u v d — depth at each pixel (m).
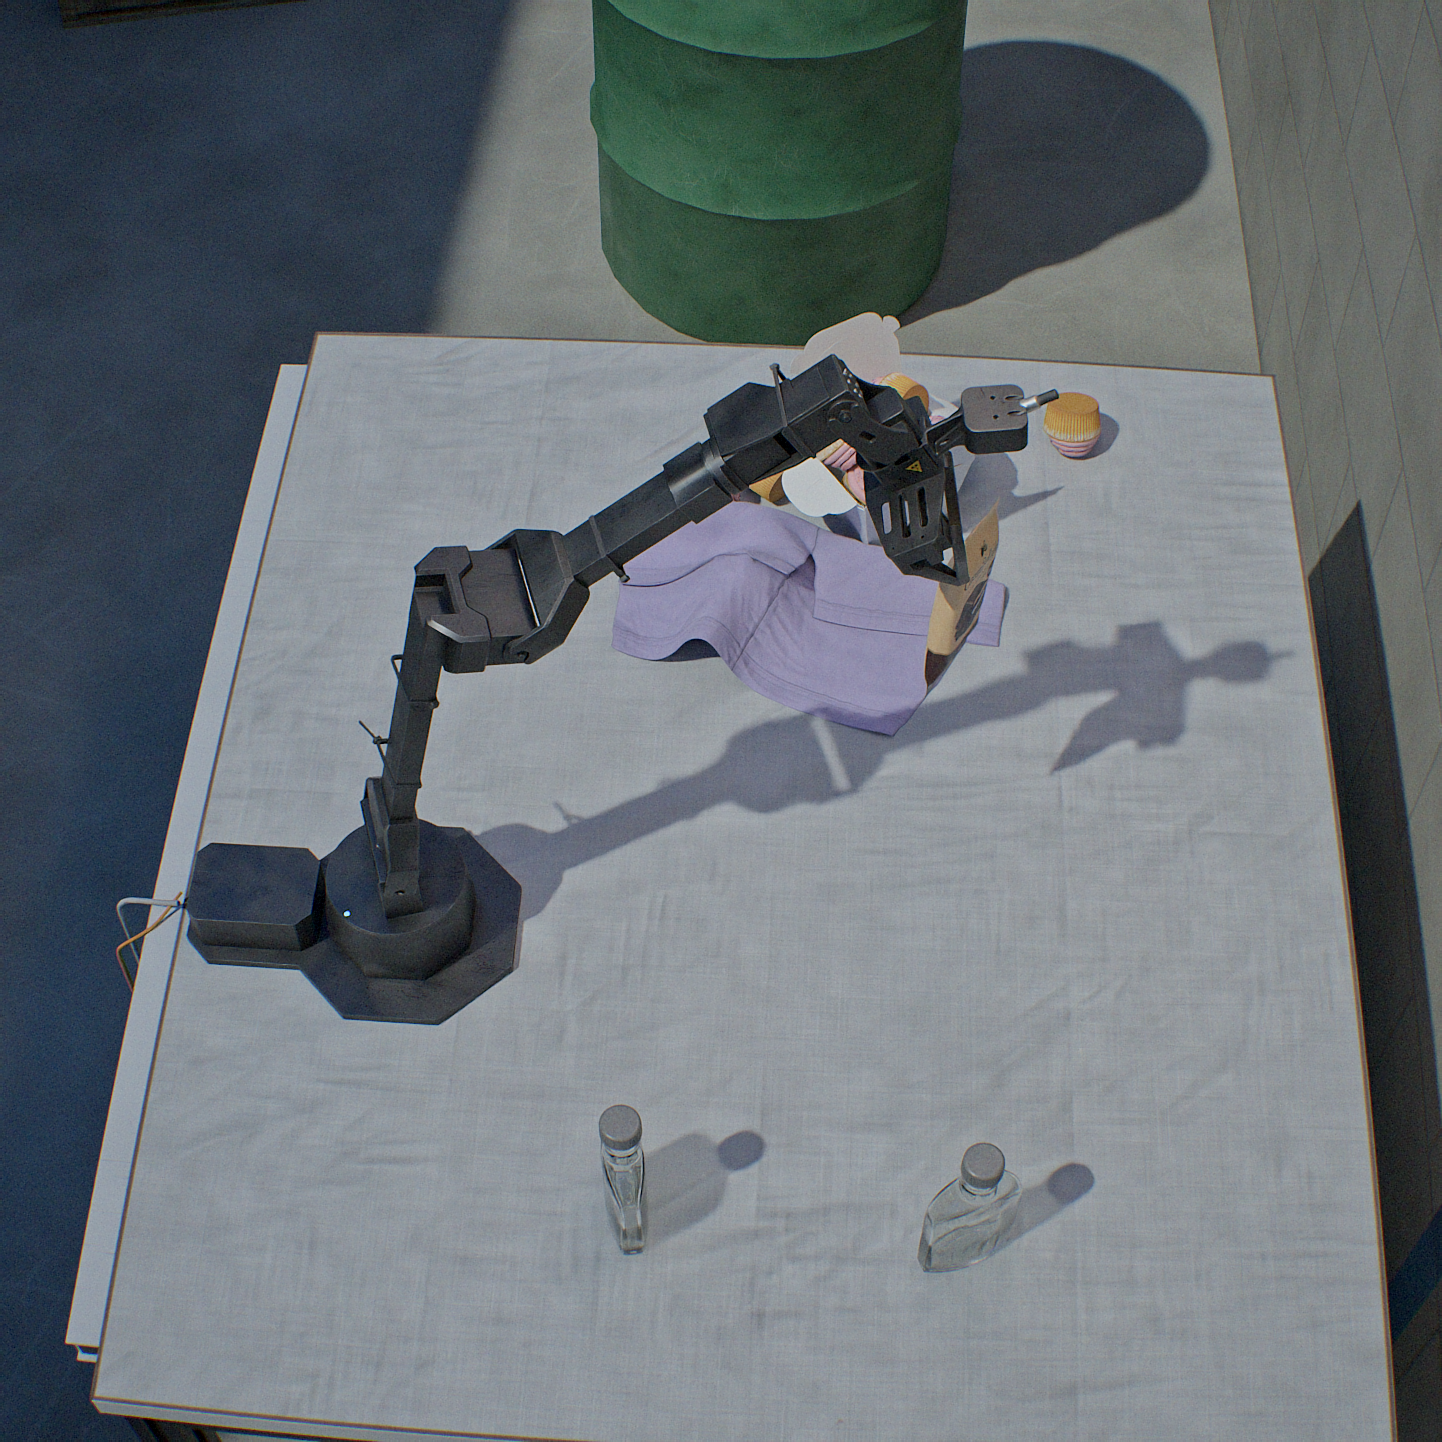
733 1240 1.839
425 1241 1.835
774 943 2.012
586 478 2.347
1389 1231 2.386
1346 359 2.905
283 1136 1.891
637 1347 1.781
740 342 3.504
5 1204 2.649
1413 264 2.554
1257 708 2.172
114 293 3.628
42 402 3.475
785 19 2.997
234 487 3.361
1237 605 2.250
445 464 2.359
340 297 3.614
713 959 2.002
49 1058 2.774
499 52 4.018
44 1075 2.759
